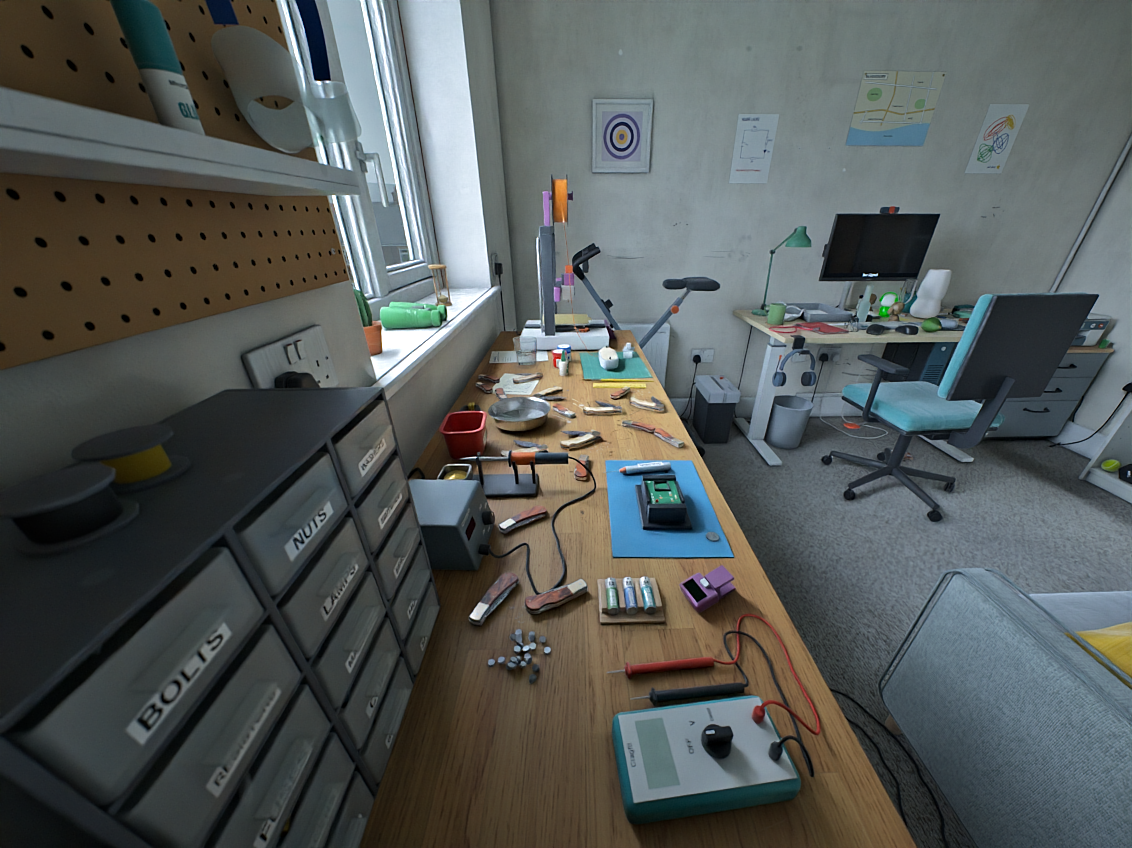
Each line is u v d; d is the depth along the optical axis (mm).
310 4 441
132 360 321
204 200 361
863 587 1538
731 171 2171
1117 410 2254
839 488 2113
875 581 1564
